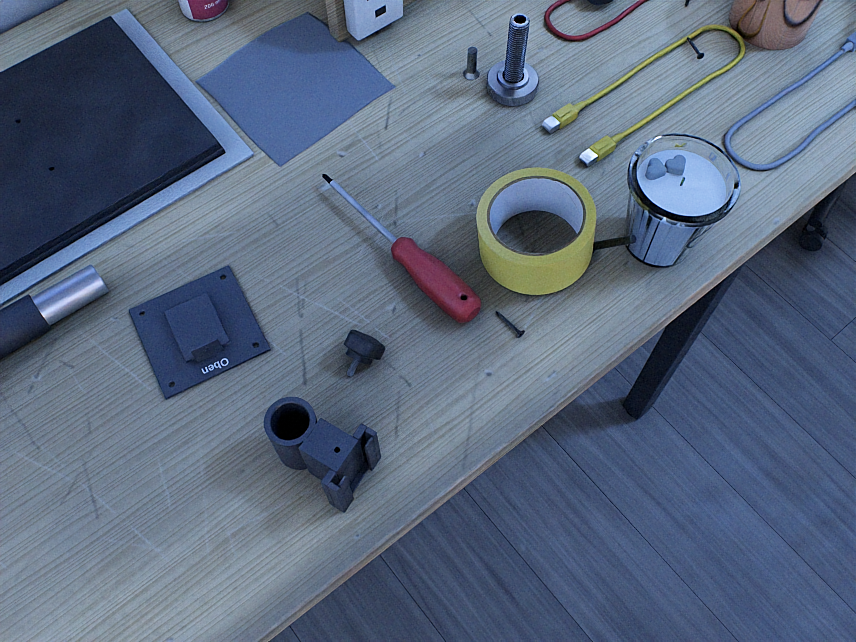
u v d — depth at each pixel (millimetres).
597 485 1454
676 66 826
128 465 631
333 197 751
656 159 655
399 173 763
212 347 656
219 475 627
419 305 696
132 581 589
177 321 678
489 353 674
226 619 577
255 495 619
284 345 679
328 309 695
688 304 713
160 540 603
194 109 798
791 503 1435
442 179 759
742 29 837
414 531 1418
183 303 686
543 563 1391
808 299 1631
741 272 1662
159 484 624
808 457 1475
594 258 717
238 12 867
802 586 1367
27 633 572
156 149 754
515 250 661
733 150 768
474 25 855
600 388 1543
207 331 673
